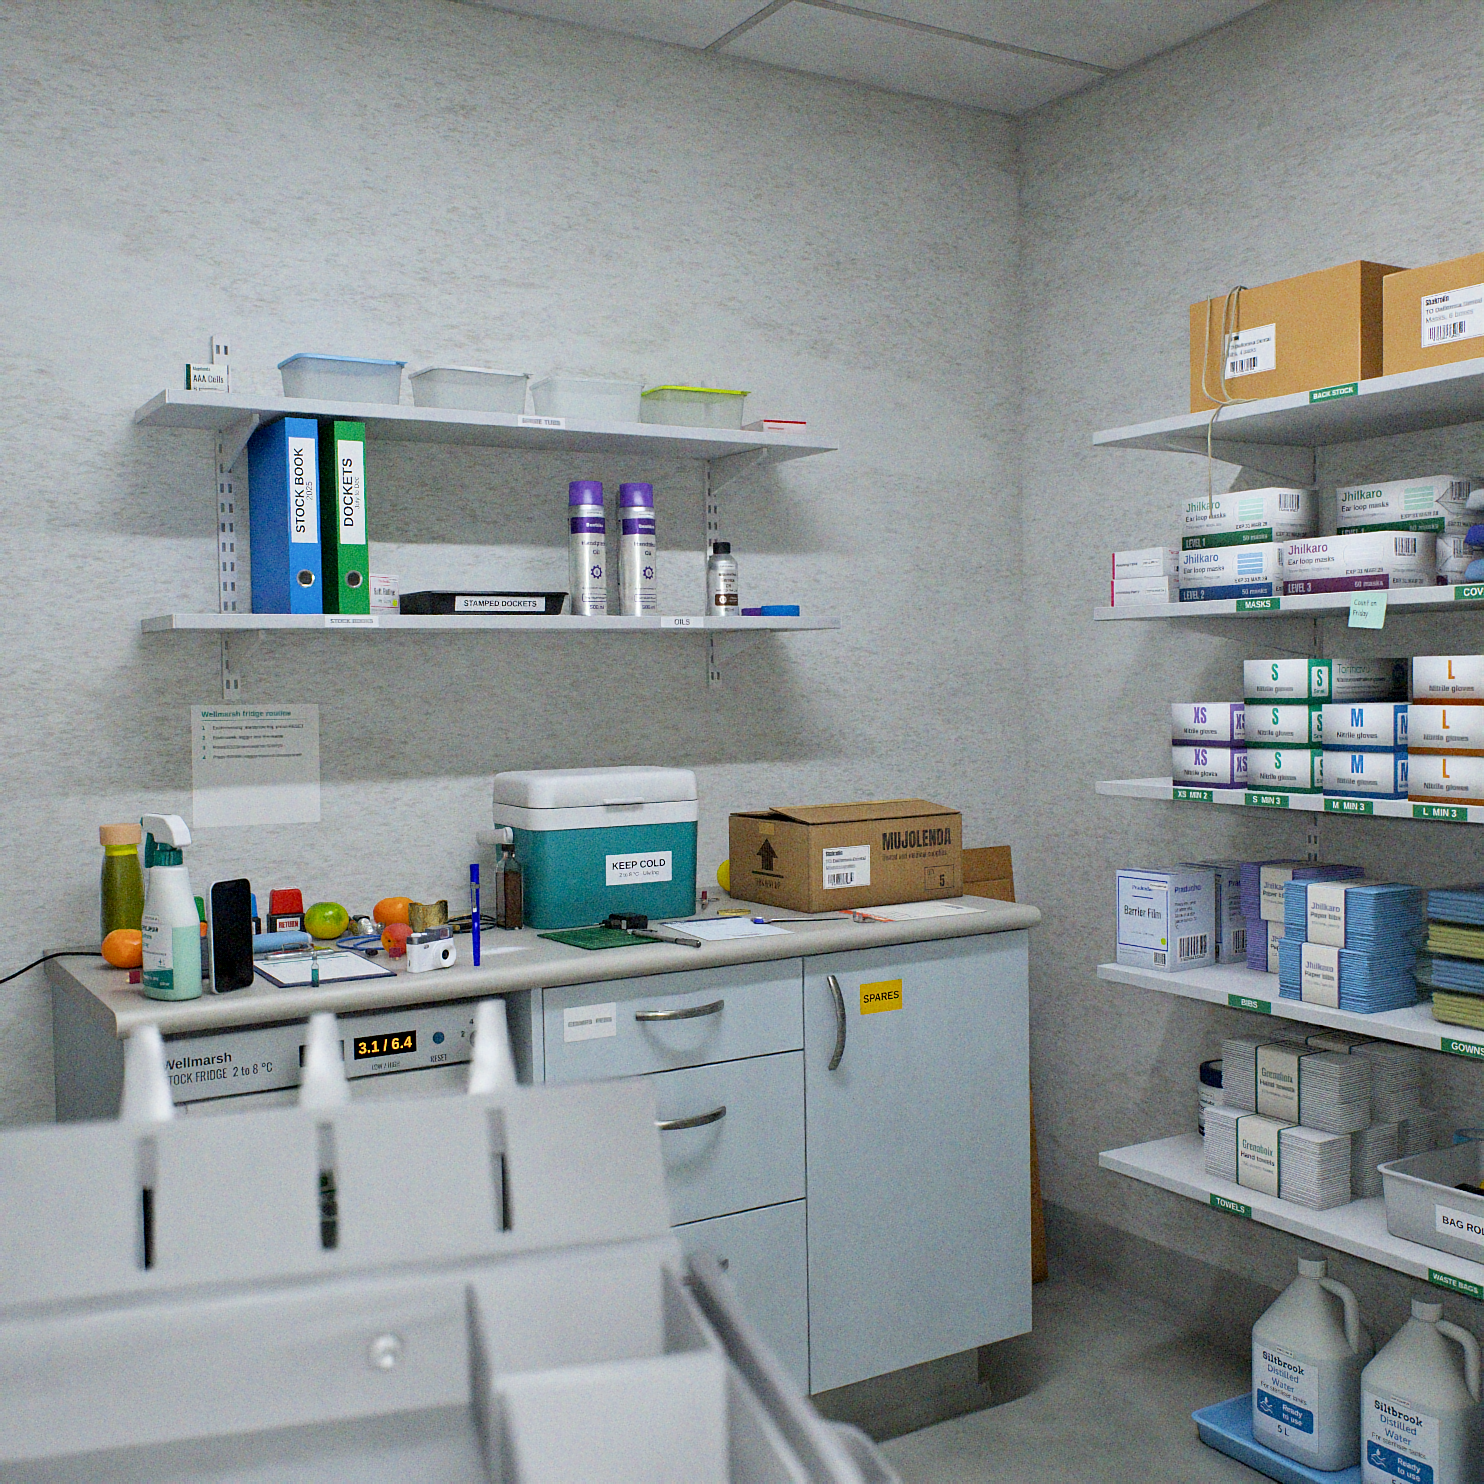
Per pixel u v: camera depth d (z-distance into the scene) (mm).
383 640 2822
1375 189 2764
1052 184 3438
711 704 3165
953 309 3444
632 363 3057
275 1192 750
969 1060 2775
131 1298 709
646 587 2862
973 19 2980
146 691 2622
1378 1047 2662
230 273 2673
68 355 2548
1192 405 2681
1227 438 2744
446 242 2862
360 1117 775
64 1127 744
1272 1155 2596
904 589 3397
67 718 2562
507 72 2913
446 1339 729
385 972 2275
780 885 2860
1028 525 3541
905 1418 2816
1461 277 2235
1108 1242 3405
